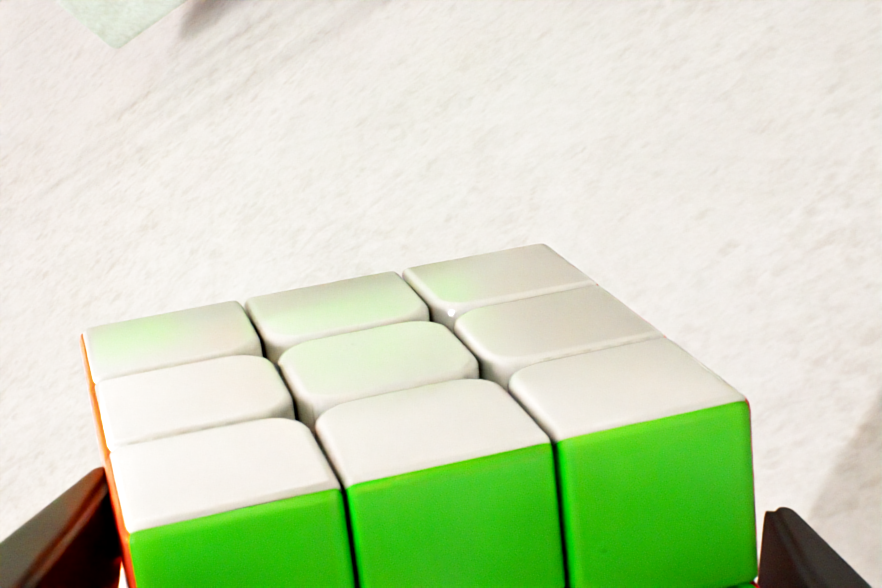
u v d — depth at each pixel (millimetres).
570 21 379
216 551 135
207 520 134
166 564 134
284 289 399
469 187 369
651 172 328
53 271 497
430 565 141
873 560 243
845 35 311
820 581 147
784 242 292
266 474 140
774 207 299
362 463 140
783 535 159
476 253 353
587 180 341
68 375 452
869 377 262
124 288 458
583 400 148
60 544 147
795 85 313
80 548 151
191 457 145
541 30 385
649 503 145
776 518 163
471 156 376
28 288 502
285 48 473
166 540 134
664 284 307
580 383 152
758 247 296
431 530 140
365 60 436
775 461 266
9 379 476
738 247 299
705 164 318
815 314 277
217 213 445
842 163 293
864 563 243
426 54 416
